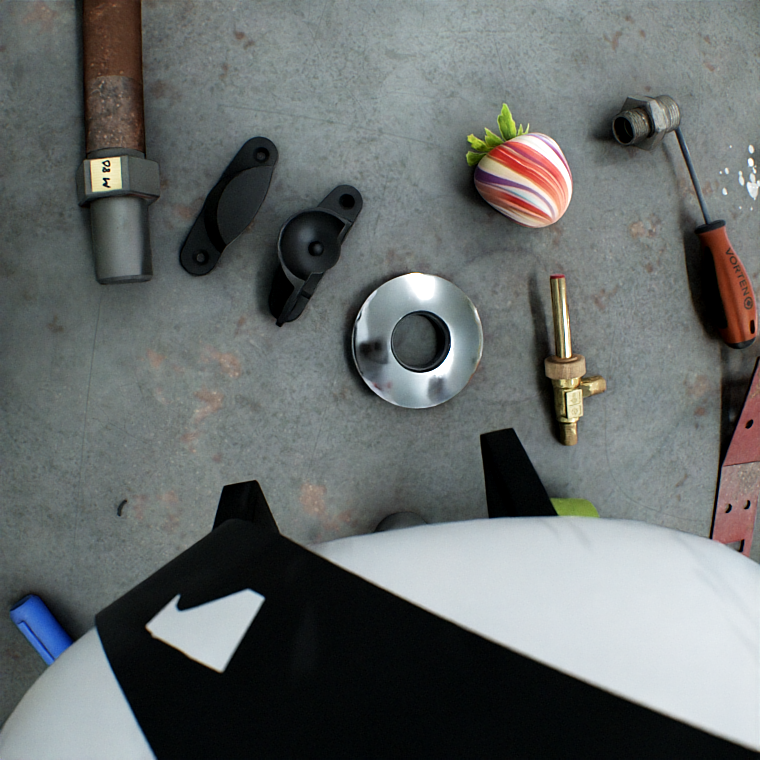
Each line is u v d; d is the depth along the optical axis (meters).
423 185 0.246
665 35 0.265
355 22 0.231
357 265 0.243
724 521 0.305
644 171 0.270
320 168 0.235
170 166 0.221
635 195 0.270
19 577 0.224
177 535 0.239
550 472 0.275
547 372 0.258
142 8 0.210
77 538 0.229
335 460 0.251
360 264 0.244
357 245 0.242
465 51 0.243
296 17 0.225
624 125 0.255
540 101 0.253
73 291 0.218
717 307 0.271
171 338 0.229
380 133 0.239
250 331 0.236
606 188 0.266
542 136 0.218
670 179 0.274
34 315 0.215
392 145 0.241
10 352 0.215
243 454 0.241
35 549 0.225
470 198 0.251
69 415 0.223
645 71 0.264
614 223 0.269
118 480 0.230
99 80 0.186
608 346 0.275
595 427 0.278
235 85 0.223
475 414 0.263
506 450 0.059
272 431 0.243
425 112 0.242
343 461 0.251
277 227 0.234
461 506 0.267
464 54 0.243
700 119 0.275
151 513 0.235
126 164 0.189
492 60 0.246
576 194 0.262
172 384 0.232
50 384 0.220
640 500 0.290
